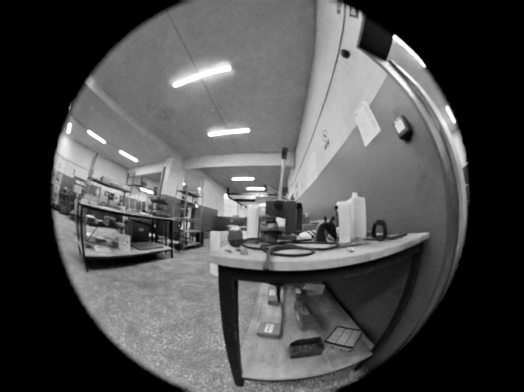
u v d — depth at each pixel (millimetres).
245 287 1651
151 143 3154
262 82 1888
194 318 768
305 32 756
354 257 231
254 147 4285
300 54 1206
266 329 533
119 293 538
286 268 246
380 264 231
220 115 2780
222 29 736
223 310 252
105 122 1613
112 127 1996
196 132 3364
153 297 840
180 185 4811
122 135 2587
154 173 5122
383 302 336
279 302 934
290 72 1611
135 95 1451
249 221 562
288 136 3589
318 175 1914
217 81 1807
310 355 275
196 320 747
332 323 525
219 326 740
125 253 1220
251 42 1047
